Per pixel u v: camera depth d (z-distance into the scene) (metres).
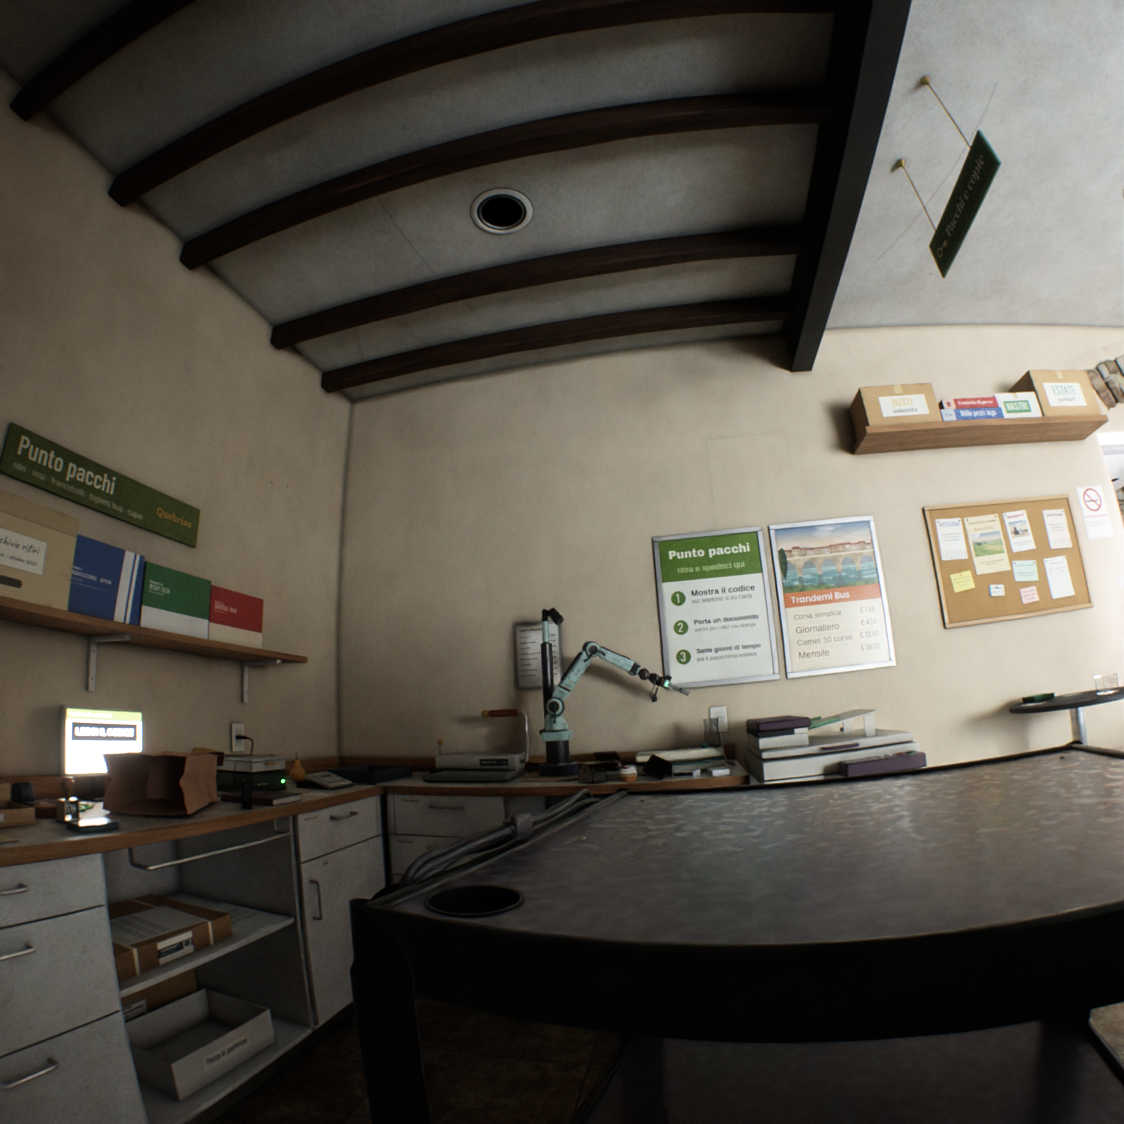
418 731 2.880
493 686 2.861
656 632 2.773
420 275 2.434
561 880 0.392
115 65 1.113
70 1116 0.611
